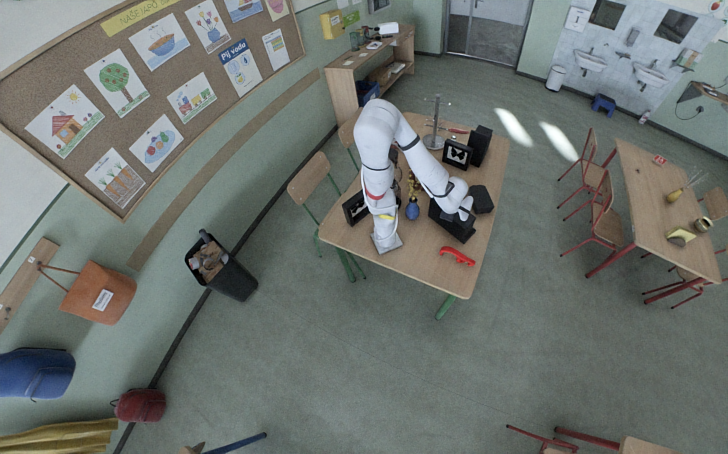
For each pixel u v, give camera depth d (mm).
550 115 2652
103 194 952
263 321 1792
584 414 1143
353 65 2081
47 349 757
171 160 1273
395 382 1484
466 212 823
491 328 1564
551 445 1101
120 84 818
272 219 2268
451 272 1075
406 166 1420
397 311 1720
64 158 714
